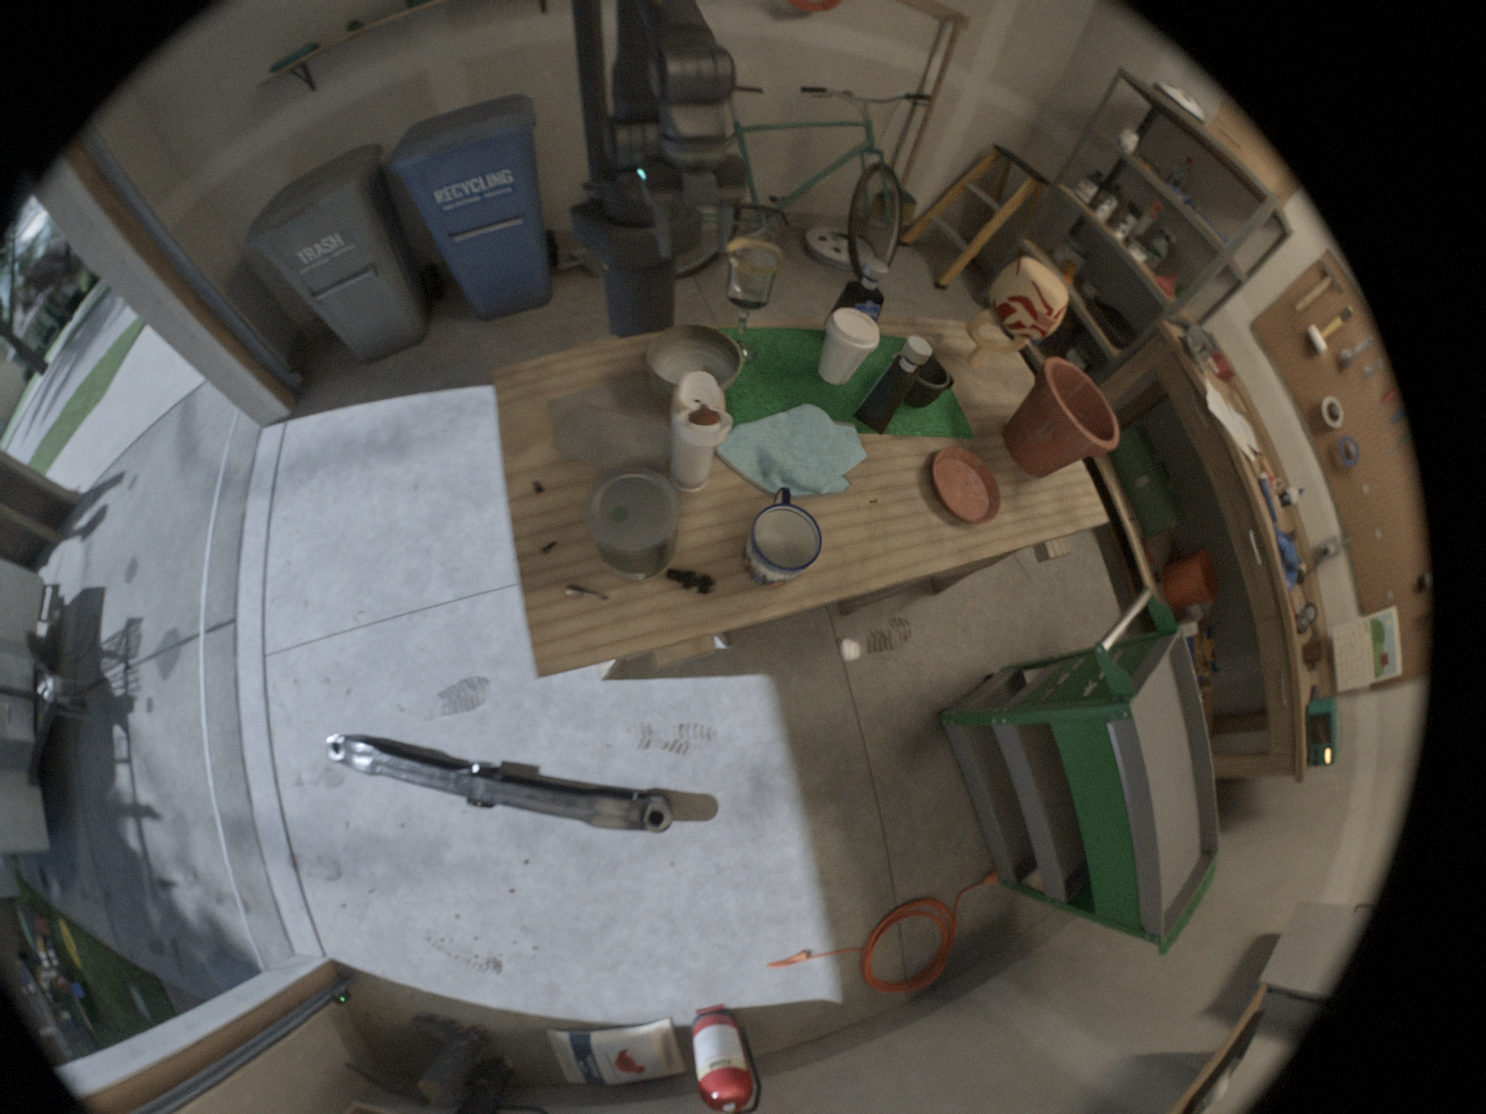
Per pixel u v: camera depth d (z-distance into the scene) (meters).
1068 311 1.402
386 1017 1.003
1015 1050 0.600
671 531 0.501
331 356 1.624
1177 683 0.597
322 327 1.637
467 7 0.405
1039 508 0.655
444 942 1.103
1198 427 0.752
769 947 1.129
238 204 0.734
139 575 1.358
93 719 1.149
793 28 0.665
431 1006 1.035
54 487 1.175
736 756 1.266
